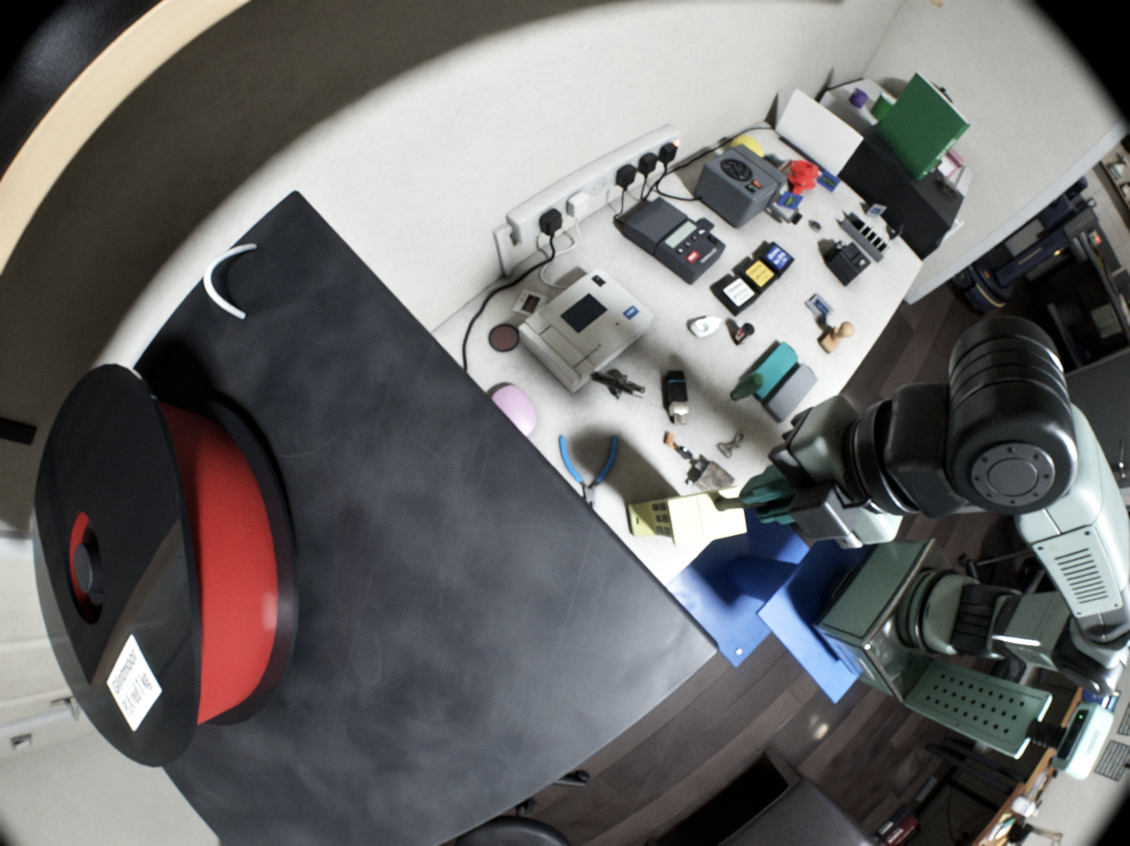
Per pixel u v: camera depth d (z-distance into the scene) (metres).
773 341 0.660
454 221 0.493
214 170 0.204
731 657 1.286
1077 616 0.082
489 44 0.269
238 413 0.186
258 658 0.140
